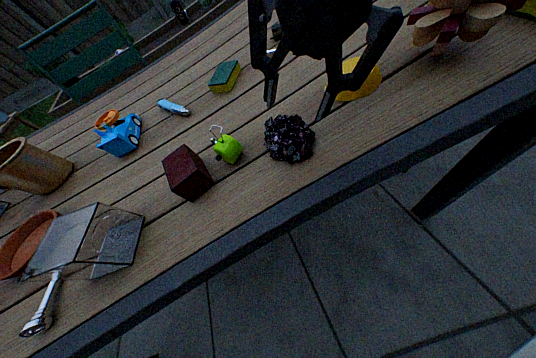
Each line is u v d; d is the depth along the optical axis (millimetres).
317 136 285
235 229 259
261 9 187
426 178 851
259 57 210
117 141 433
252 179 290
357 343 687
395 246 772
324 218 912
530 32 249
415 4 346
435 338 640
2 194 580
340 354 688
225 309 883
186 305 961
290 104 344
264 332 790
